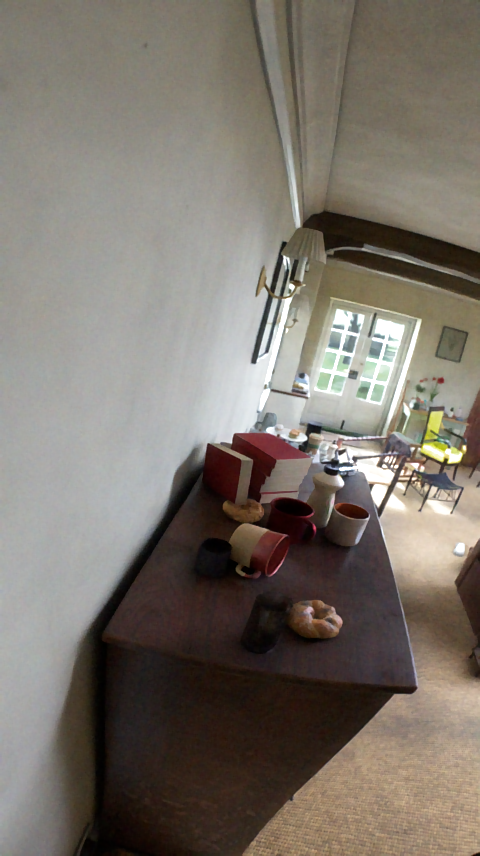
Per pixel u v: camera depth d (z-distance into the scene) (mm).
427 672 2162
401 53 776
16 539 332
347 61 871
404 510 4504
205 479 1128
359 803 1258
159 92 310
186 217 529
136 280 443
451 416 5997
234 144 618
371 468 4292
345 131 1430
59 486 398
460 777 1386
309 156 1671
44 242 261
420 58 775
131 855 992
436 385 6219
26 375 295
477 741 1583
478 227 2295
